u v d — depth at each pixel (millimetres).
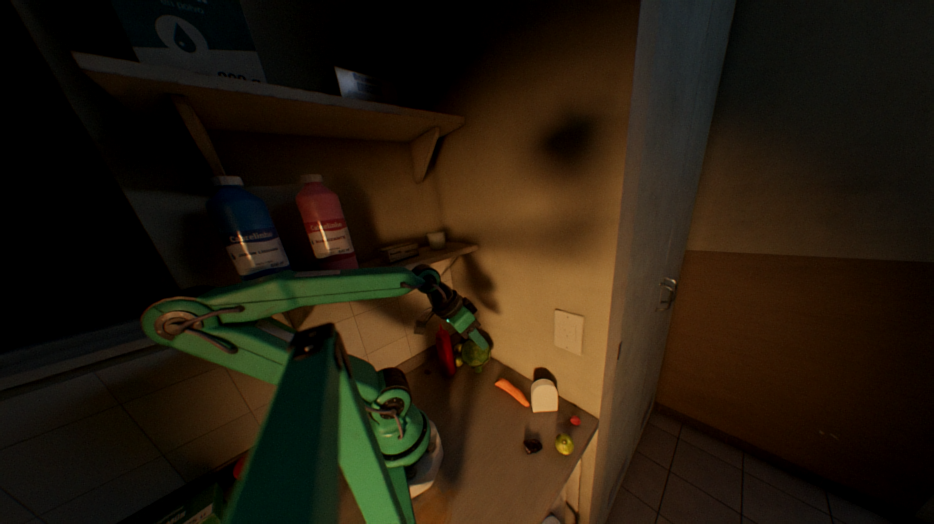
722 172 1010
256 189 526
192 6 349
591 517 789
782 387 1072
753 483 1120
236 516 74
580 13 385
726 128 966
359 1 589
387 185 717
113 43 383
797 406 1055
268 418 111
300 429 103
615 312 531
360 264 671
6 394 377
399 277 407
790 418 1083
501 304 764
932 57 656
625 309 591
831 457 1025
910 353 814
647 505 1094
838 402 965
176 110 380
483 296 825
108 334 471
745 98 909
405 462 474
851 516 979
